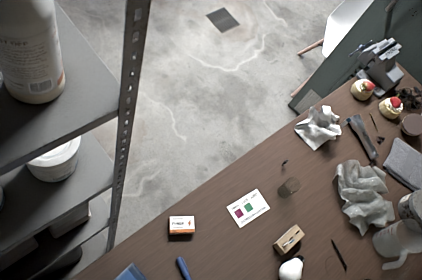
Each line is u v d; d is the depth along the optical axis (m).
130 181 1.978
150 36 2.493
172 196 1.997
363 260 1.111
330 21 2.298
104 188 0.916
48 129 0.572
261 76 2.578
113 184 0.928
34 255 1.167
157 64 2.397
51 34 0.488
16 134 0.556
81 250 1.618
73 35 0.667
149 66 2.373
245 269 1.009
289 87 2.594
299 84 2.631
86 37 2.355
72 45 0.657
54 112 0.588
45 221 0.846
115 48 2.372
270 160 1.195
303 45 2.834
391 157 1.307
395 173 1.281
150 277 0.939
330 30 2.269
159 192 1.990
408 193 1.271
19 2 0.427
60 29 0.666
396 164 1.296
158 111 2.230
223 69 2.520
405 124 1.365
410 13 1.653
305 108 2.403
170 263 0.967
